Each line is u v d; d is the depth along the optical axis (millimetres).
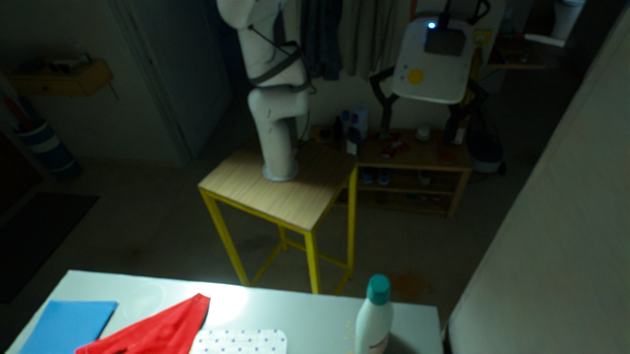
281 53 815
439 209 1995
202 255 1914
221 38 4446
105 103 2151
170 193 2302
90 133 2352
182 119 2327
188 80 2382
